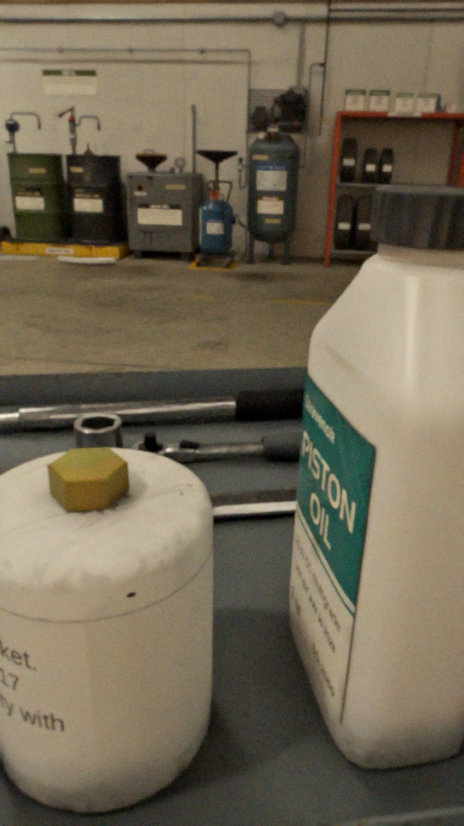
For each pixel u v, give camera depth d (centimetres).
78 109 662.1
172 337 386.7
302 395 57.9
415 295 20.6
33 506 22.2
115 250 645.1
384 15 592.2
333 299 496.8
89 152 648.8
